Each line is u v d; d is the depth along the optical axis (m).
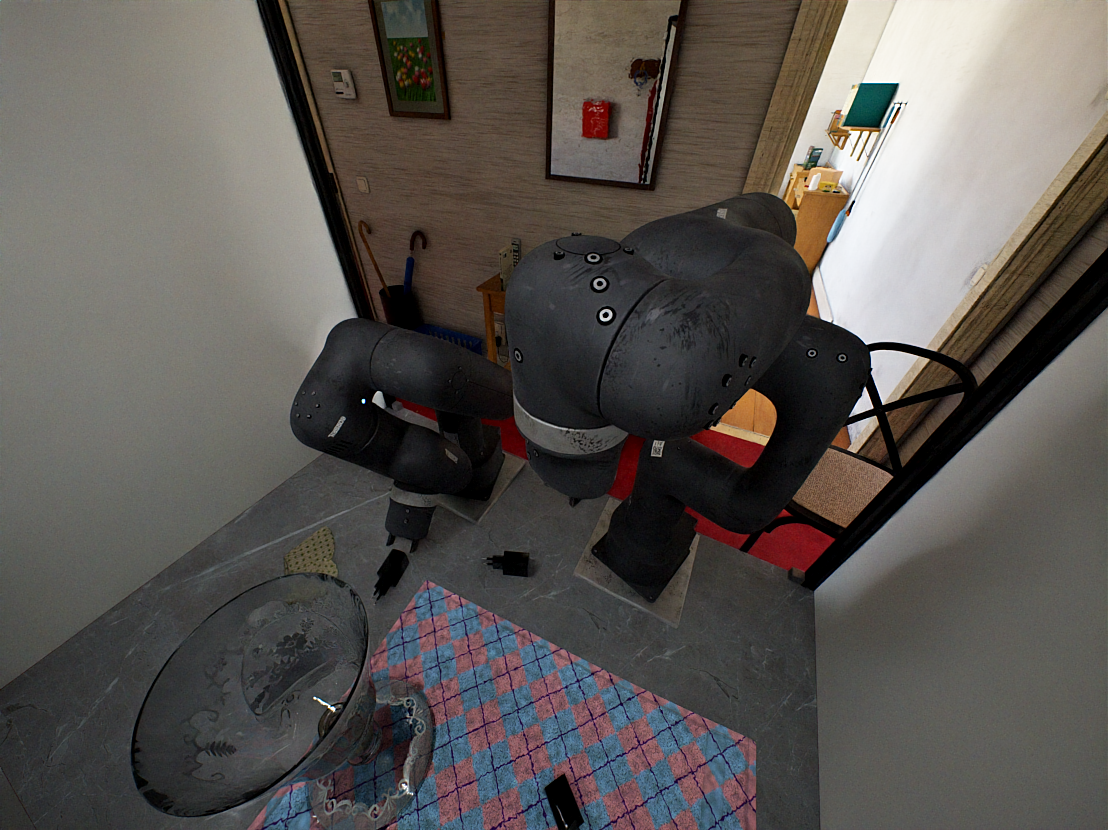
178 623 0.576
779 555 1.581
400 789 0.435
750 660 0.555
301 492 0.767
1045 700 0.258
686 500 0.475
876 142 3.241
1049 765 0.244
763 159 1.370
